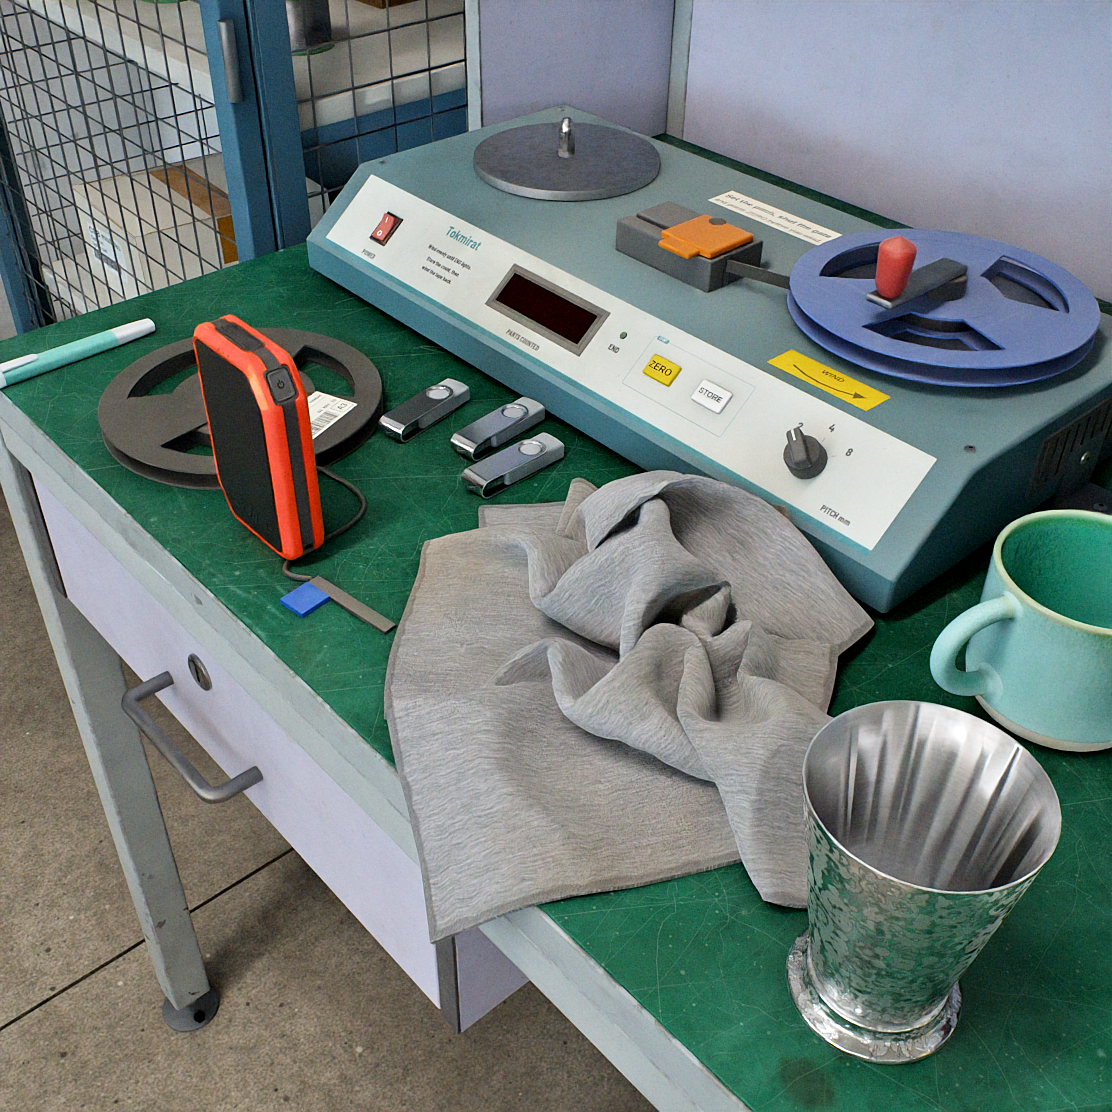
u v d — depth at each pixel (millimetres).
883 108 1026
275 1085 1298
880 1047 465
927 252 788
